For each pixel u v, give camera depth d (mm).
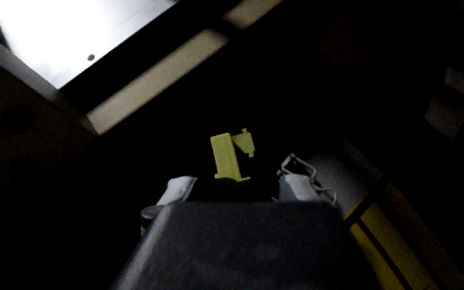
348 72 110
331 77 125
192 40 178
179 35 185
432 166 95
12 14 293
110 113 186
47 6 267
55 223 219
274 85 177
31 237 223
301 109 161
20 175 164
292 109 165
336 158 138
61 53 228
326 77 128
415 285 79
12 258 223
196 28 180
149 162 203
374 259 101
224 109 191
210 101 198
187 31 183
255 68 190
